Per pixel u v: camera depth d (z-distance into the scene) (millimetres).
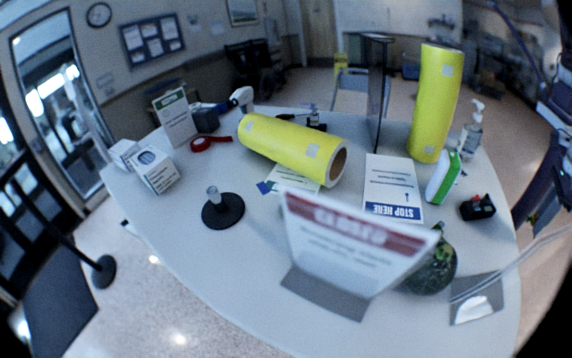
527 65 1282
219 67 2885
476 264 165
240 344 572
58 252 906
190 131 760
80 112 815
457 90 286
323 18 3880
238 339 596
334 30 3938
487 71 1990
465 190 302
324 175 368
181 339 571
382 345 137
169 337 569
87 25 1037
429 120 359
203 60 2535
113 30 1329
